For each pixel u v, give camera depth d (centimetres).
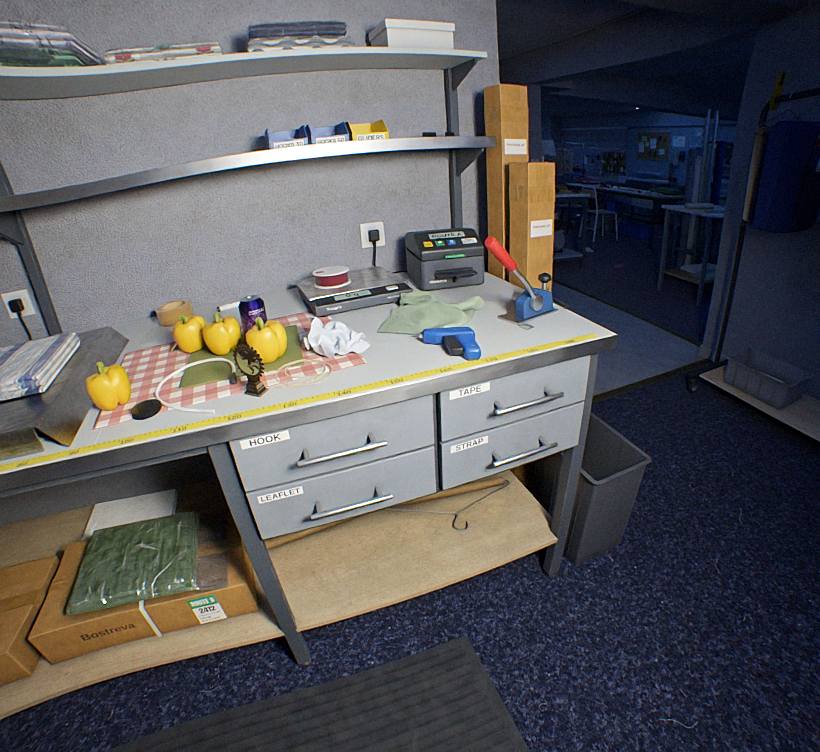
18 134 99.8
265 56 96.8
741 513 149.1
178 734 94.9
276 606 99.4
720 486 164.4
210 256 134.3
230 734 95.2
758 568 126.2
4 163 101.2
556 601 128.9
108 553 106.6
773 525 141.2
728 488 162.5
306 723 98.2
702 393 232.2
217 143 120.8
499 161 132.3
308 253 145.4
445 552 127.4
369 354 94.8
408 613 130.3
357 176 140.4
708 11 169.2
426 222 155.2
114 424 74.2
